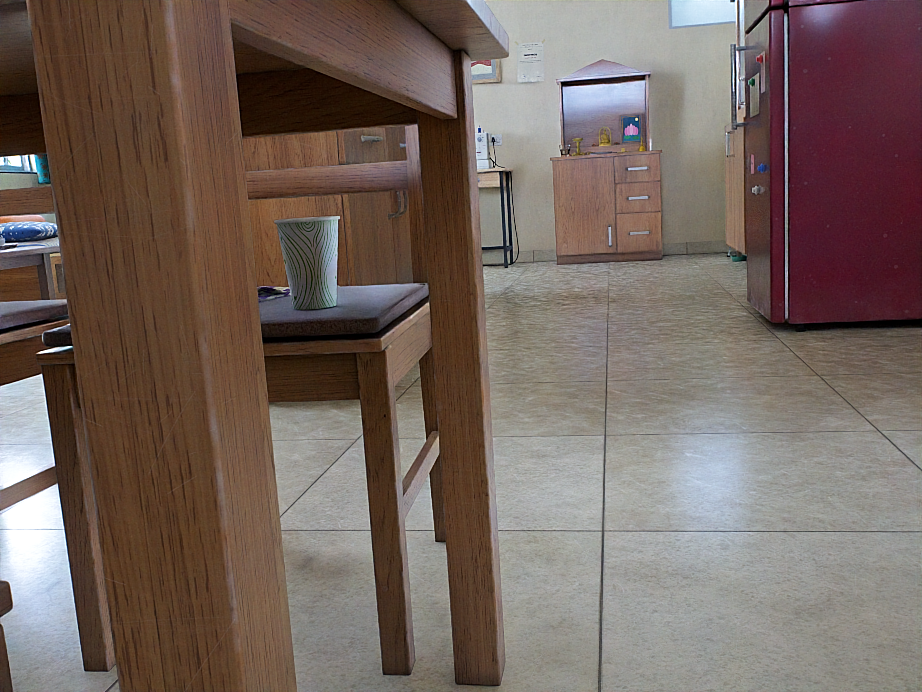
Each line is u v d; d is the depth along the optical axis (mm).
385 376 1037
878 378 2495
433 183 972
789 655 1092
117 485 346
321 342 1031
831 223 3191
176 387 334
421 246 1399
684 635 1156
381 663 1134
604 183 6608
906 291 3188
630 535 1495
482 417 1008
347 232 2558
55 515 1782
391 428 1048
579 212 6674
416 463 1290
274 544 387
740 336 3287
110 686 1120
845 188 3163
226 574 345
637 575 1341
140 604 353
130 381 337
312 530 1611
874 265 3191
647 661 1099
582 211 6669
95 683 1130
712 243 6995
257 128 1022
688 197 6970
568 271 6252
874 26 3059
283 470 1987
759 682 1038
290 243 1079
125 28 314
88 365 339
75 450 1106
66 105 322
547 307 4429
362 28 593
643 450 1965
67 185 328
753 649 1111
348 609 1290
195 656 353
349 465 1993
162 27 312
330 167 1423
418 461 1299
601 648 1136
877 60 3076
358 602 1310
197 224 326
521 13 6941
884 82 3084
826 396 2333
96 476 347
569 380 2724
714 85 6798
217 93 346
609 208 6633
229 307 350
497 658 1056
